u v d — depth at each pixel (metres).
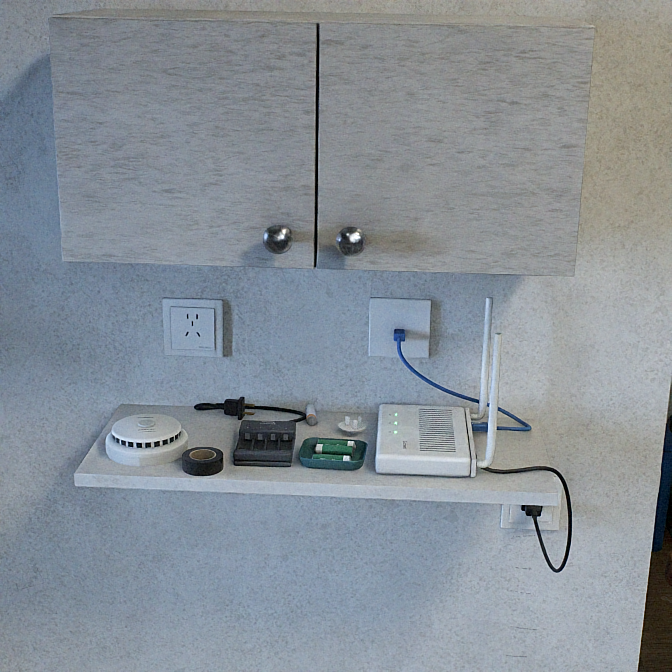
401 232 1.291
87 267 1.578
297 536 1.688
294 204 1.289
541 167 1.258
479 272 1.300
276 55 1.238
